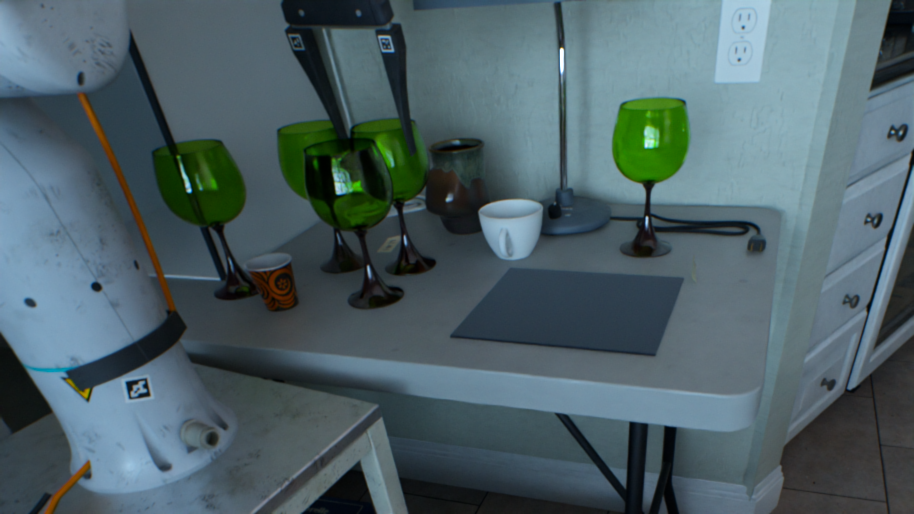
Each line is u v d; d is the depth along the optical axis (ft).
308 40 2.433
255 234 3.305
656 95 3.344
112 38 1.398
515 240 3.003
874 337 5.506
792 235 3.583
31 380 3.755
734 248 3.050
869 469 5.515
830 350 4.926
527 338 2.456
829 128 3.185
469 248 3.284
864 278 4.764
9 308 1.629
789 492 5.356
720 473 4.794
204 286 3.118
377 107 3.812
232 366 2.685
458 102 3.658
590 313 2.587
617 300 2.665
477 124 3.704
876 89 3.419
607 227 3.392
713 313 2.540
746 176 3.462
